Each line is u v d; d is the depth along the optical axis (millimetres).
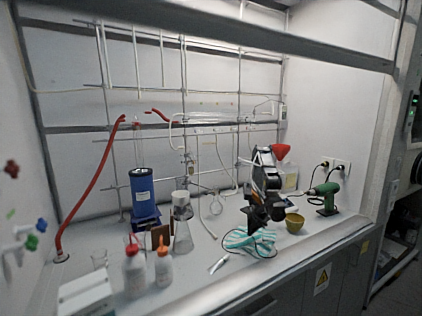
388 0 946
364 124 1097
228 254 812
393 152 980
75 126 1008
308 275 877
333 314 1110
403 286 1740
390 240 2141
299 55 642
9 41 751
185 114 1224
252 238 896
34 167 825
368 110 1073
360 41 1067
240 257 829
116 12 384
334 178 1285
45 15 834
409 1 884
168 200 1347
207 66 1229
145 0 371
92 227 1047
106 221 1104
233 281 683
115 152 1075
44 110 896
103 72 920
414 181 1366
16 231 607
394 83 963
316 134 1359
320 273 928
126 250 623
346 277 1092
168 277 686
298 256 803
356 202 1183
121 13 389
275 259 785
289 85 1508
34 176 813
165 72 1116
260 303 742
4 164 602
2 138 611
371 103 1057
